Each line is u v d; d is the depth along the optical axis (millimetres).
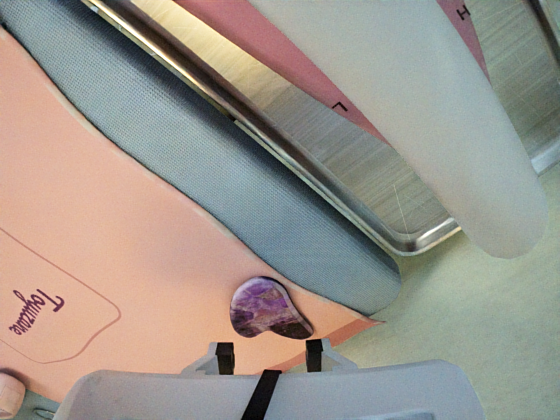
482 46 177
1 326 329
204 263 250
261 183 209
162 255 246
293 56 130
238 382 178
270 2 61
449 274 303
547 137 211
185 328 304
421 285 319
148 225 229
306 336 295
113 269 258
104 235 236
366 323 293
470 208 91
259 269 253
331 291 270
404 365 183
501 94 195
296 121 212
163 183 208
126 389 170
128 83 171
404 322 310
